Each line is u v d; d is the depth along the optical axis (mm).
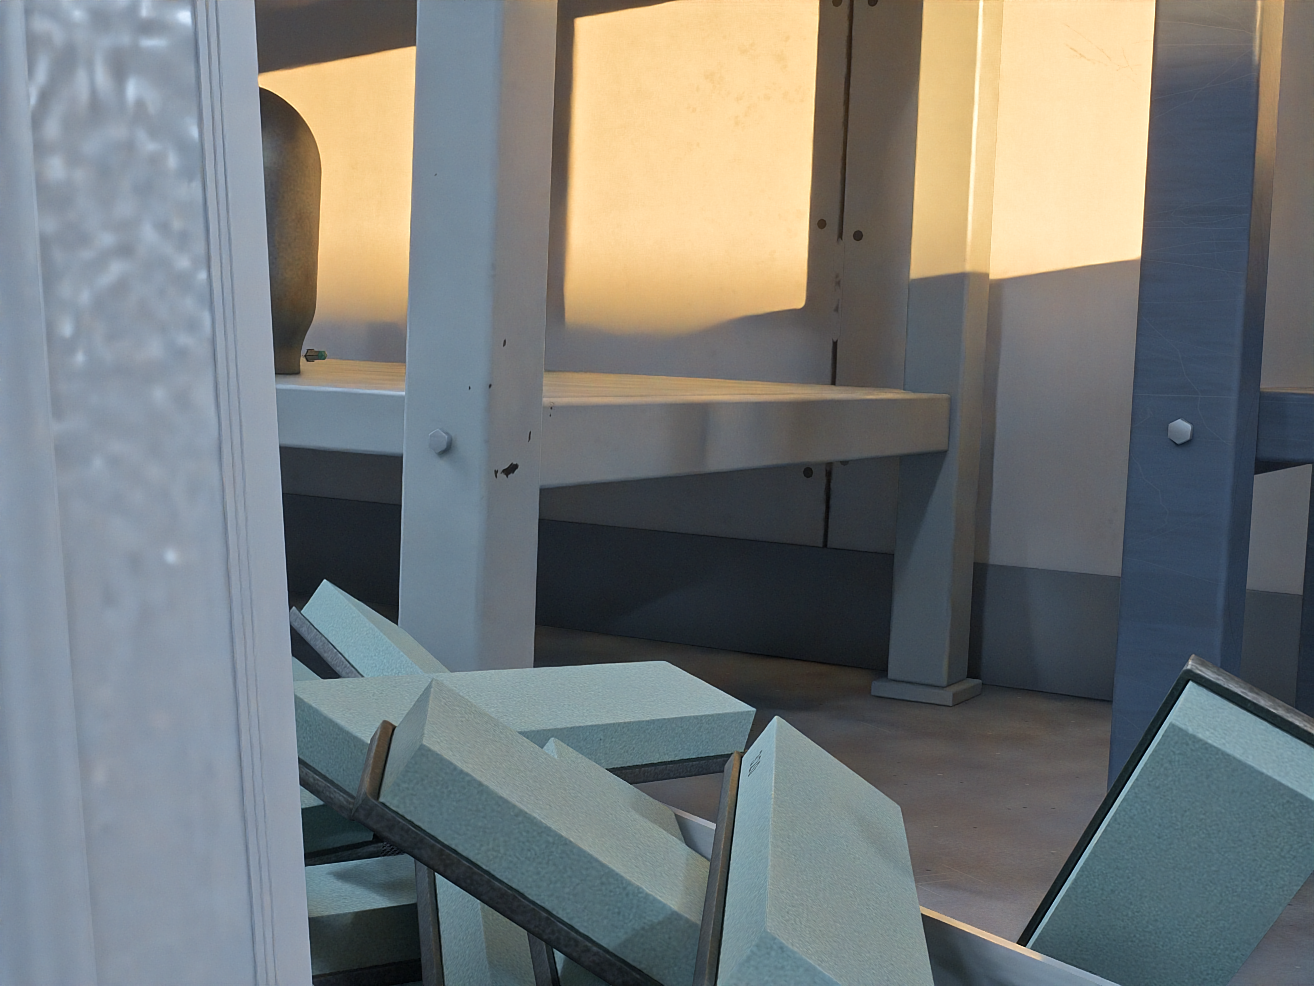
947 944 559
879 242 1547
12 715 284
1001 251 1495
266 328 297
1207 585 850
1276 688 1402
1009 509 1504
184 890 300
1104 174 1449
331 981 569
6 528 280
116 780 292
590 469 962
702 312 1634
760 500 1616
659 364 1659
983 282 1430
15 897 289
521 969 502
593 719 669
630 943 463
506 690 673
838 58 1556
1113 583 1461
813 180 1574
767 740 585
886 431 1305
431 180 871
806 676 1525
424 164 873
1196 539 852
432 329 876
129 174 284
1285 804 475
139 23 282
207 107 288
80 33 277
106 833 292
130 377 287
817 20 1563
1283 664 1399
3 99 271
